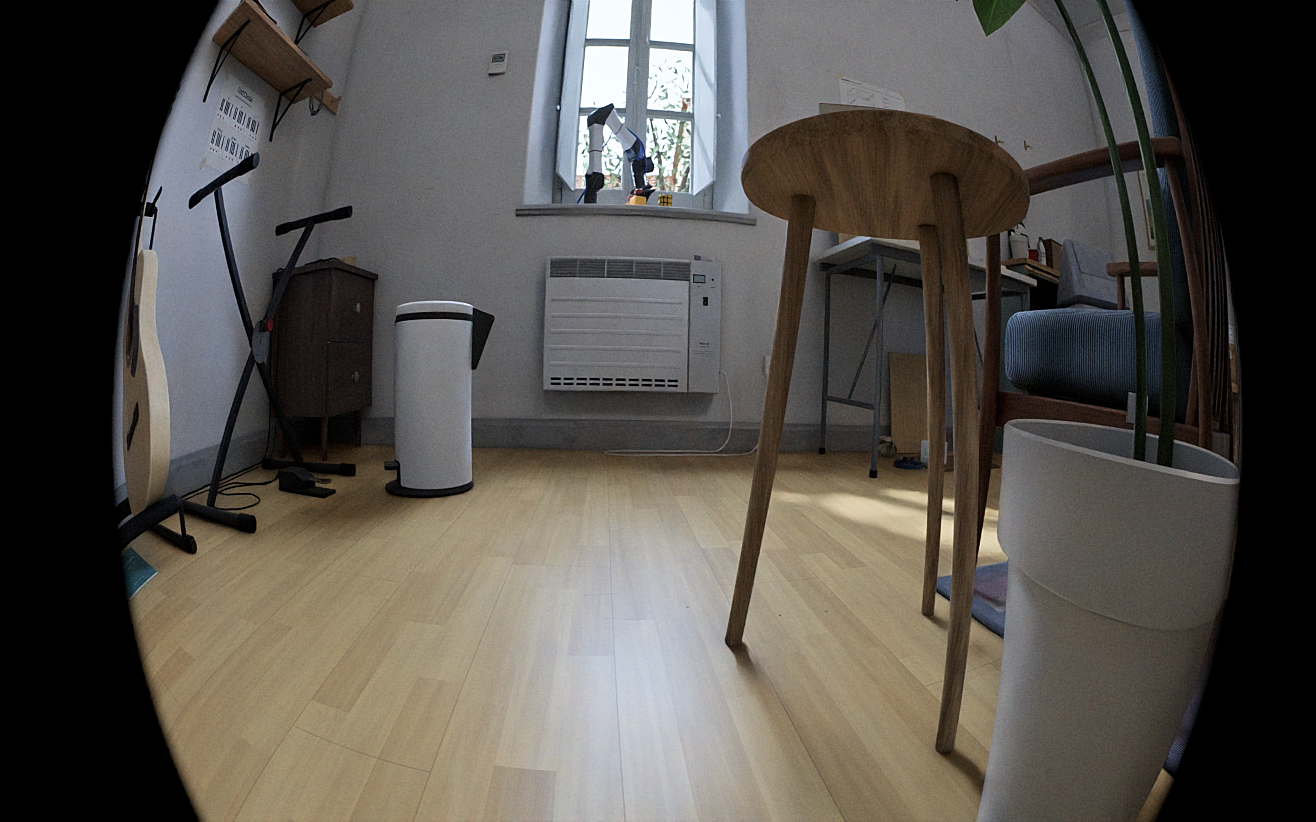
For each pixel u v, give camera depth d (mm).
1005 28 2376
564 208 2112
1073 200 2556
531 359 2170
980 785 367
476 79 2009
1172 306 174
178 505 580
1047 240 2278
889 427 2421
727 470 1898
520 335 2154
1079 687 194
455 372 1373
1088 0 1782
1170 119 228
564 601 813
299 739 353
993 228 585
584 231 2155
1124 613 159
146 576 371
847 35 2234
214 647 397
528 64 2041
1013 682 271
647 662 653
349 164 1939
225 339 1192
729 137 2420
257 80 1041
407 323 1298
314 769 326
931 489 716
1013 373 748
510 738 474
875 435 1798
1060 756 201
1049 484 227
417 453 1322
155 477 442
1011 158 403
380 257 2019
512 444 2173
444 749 433
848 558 1029
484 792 390
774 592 877
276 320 1533
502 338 2144
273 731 339
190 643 358
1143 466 154
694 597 856
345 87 1880
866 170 501
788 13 2183
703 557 1041
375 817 311
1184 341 337
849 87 2259
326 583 718
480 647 642
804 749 479
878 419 1793
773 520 1299
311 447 1896
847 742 482
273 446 1523
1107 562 175
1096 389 532
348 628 604
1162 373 192
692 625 759
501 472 1708
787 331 640
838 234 2262
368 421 2064
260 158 1247
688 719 537
